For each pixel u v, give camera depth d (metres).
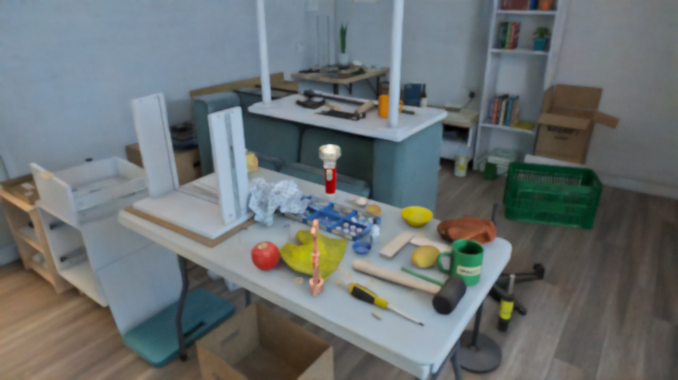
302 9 4.058
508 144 3.851
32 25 2.378
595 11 3.174
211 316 2.071
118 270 1.959
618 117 3.314
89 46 2.638
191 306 2.137
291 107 2.293
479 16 3.652
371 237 1.307
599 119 3.167
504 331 2.010
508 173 3.135
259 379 1.747
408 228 1.402
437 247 1.283
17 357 1.885
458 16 3.752
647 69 3.110
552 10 3.260
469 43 3.775
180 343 1.819
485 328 2.033
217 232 1.341
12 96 2.381
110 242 1.909
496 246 1.300
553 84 3.498
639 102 3.204
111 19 2.704
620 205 3.186
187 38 3.162
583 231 2.846
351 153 2.212
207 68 3.363
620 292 2.269
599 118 3.188
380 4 4.135
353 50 4.479
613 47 3.183
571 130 3.211
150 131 1.493
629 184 3.409
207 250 1.289
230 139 1.313
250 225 1.422
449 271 1.146
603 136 3.416
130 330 1.989
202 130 2.625
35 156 2.542
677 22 2.929
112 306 1.942
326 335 1.997
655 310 2.140
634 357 1.867
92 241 1.842
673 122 3.126
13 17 2.301
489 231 1.278
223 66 3.481
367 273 1.164
